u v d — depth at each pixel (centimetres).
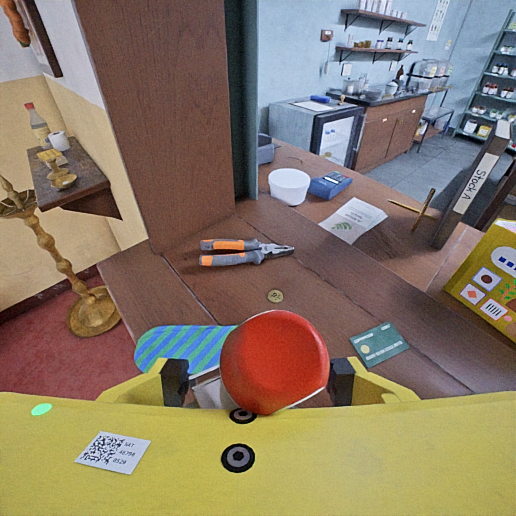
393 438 5.8
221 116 44.5
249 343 7.5
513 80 335.7
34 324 144.3
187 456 5.5
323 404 31.7
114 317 150.2
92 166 75.0
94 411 6.7
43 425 6.0
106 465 5.0
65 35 37.4
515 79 316.0
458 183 283.3
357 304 43.5
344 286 46.3
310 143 179.5
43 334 139.6
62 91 70.9
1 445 5.3
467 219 228.0
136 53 30.2
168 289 45.7
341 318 41.4
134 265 50.0
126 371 126.4
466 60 367.7
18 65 91.9
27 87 97.8
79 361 128.9
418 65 299.3
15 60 90.4
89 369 126.0
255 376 6.9
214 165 49.8
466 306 47.5
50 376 121.9
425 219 69.5
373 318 41.2
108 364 128.6
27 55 92.1
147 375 10.3
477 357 35.3
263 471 5.1
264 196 68.2
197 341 38.0
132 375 125.0
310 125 170.9
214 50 36.6
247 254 49.1
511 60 326.6
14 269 133.5
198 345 37.5
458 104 407.1
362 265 50.1
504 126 47.2
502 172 314.7
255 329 7.8
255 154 57.9
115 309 154.5
